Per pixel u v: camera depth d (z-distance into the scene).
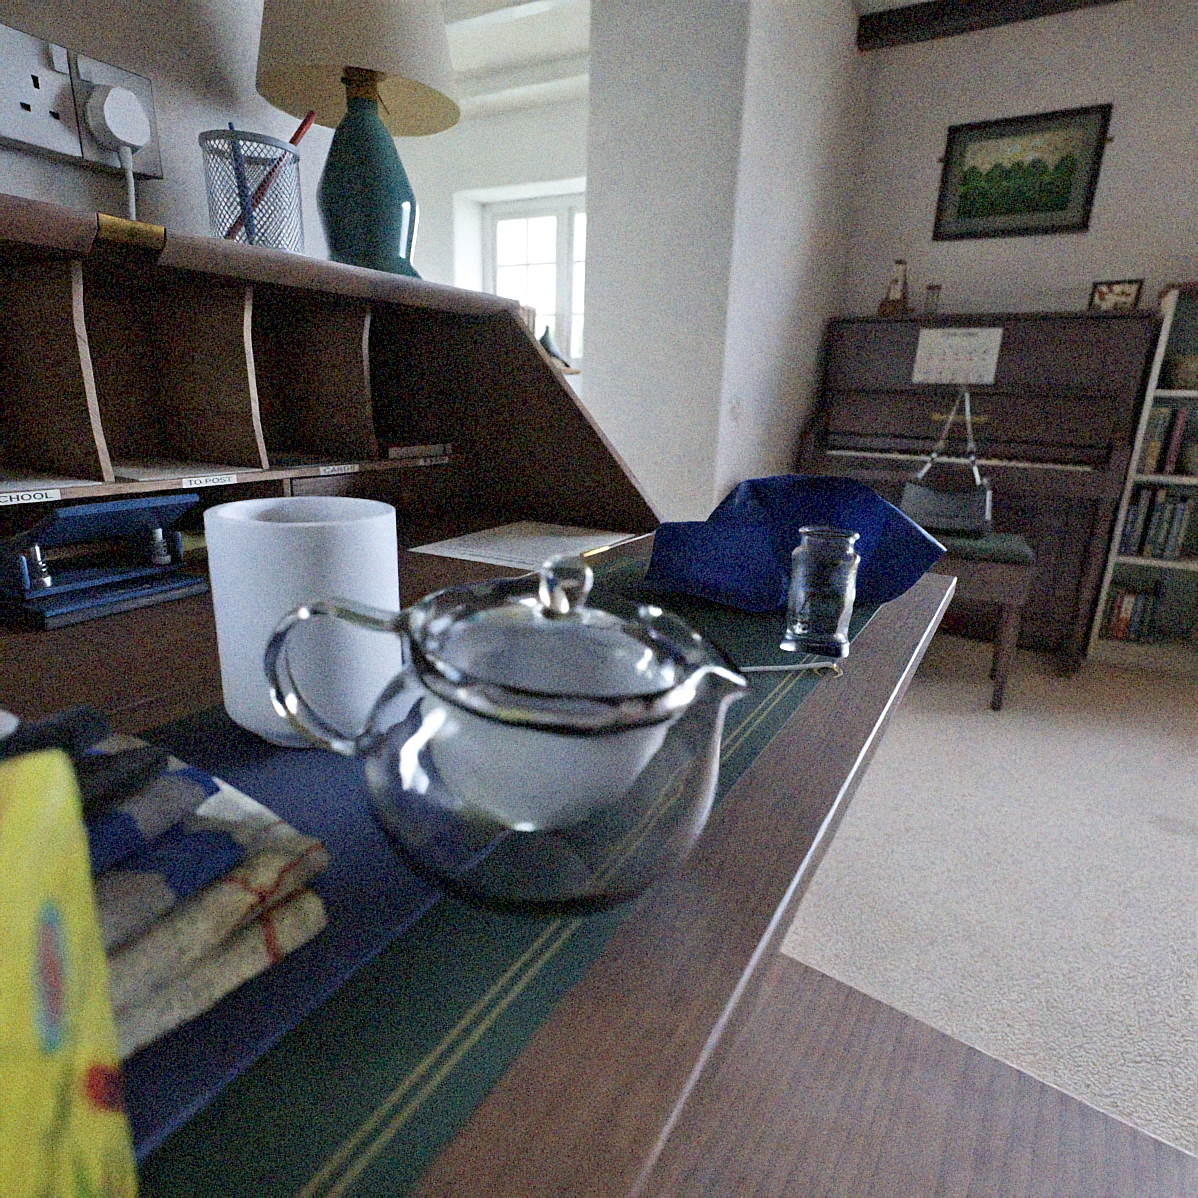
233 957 0.197
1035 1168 0.486
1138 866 1.569
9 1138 0.079
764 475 2.692
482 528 0.849
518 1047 0.186
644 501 0.850
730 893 0.247
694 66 2.059
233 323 0.701
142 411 0.771
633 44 2.129
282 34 0.720
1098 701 2.424
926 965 1.272
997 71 2.794
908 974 1.251
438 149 4.072
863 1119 0.513
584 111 3.615
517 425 0.915
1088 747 2.098
